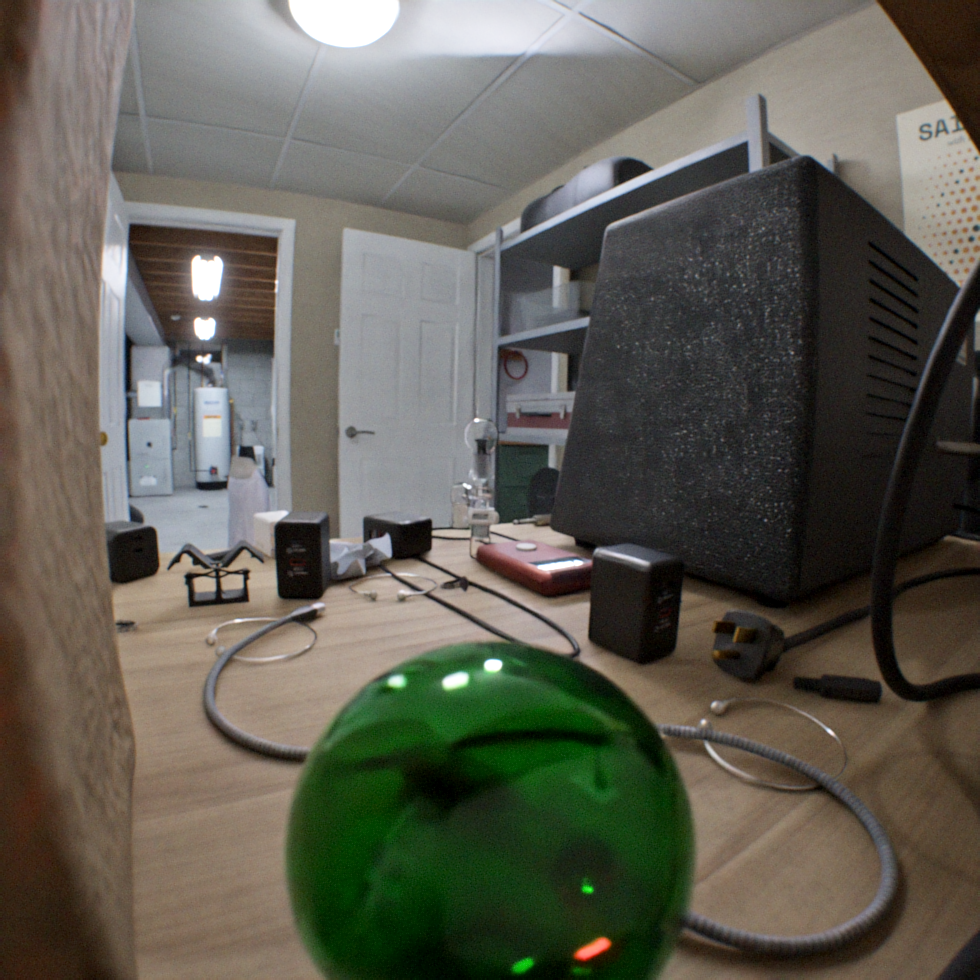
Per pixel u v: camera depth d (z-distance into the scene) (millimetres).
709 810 151
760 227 308
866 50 1103
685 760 178
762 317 314
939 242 1049
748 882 120
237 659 243
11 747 54
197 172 2225
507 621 318
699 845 136
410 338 2872
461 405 3102
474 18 1322
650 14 1263
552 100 1761
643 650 256
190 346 7183
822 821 140
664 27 1312
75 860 62
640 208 1519
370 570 419
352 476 2785
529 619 322
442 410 3040
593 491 468
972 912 96
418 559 457
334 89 1671
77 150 94
